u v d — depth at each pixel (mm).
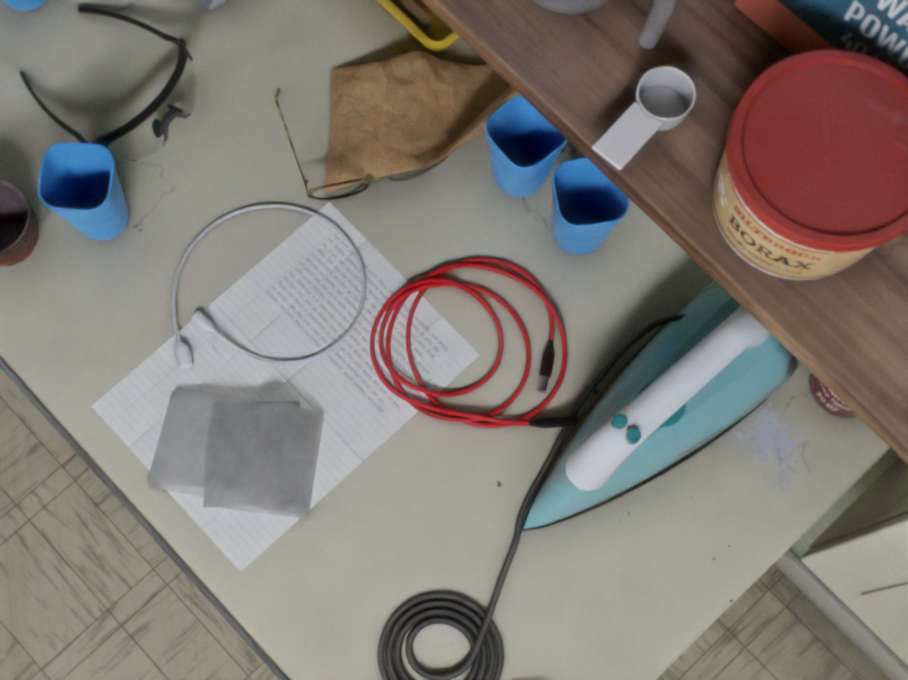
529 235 1193
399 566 1123
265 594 1118
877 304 748
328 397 1158
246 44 1241
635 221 1196
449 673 1092
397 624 1105
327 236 1194
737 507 1133
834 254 694
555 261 1187
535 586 1118
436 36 1239
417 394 1158
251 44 1241
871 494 1312
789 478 1138
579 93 780
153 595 1972
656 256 1188
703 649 1947
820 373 747
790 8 751
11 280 1187
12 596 1974
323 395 1159
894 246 756
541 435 1149
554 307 1177
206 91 1230
